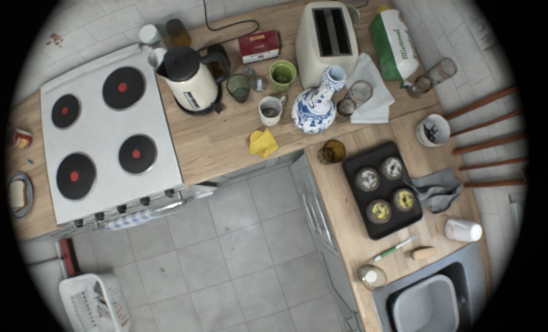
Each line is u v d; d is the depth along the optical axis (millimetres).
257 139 825
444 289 849
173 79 636
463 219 763
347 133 854
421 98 875
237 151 834
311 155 837
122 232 1659
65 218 787
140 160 813
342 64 683
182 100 753
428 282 821
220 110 810
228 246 1663
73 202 795
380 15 803
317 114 704
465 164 838
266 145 829
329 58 683
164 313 1588
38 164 812
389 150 843
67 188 794
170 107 851
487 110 675
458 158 846
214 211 1694
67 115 830
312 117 716
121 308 1559
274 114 848
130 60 872
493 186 692
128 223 923
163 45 818
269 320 1598
